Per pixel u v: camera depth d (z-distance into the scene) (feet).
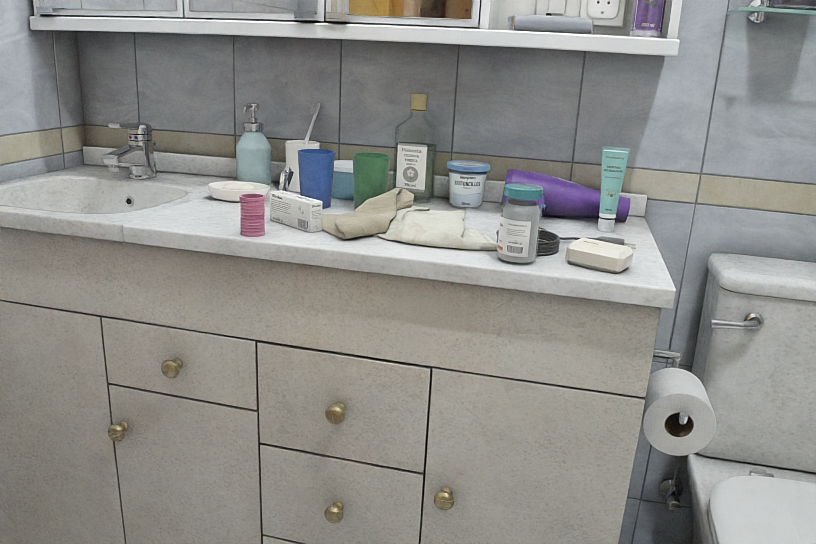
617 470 3.394
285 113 4.853
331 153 4.097
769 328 3.891
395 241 3.537
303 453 3.827
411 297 3.391
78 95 5.169
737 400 4.066
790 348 3.896
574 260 3.257
